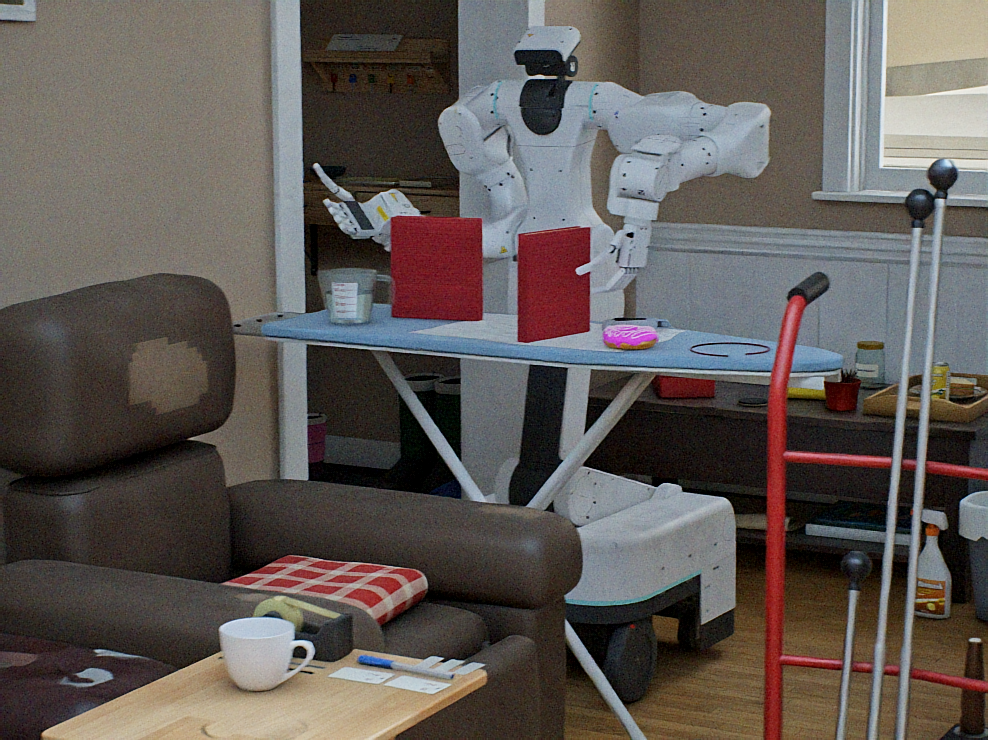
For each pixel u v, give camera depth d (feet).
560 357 13.730
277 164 16.207
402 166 23.112
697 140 14.585
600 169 21.087
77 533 12.505
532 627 13.119
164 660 11.355
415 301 15.009
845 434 18.949
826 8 20.644
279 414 16.532
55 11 13.958
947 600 18.184
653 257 21.873
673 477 19.778
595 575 15.827
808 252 21.083
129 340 12.641
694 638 17.426
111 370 12.489
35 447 12.319
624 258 14.200
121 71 14.586
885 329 20.861
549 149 15.894
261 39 15.972
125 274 14.788
